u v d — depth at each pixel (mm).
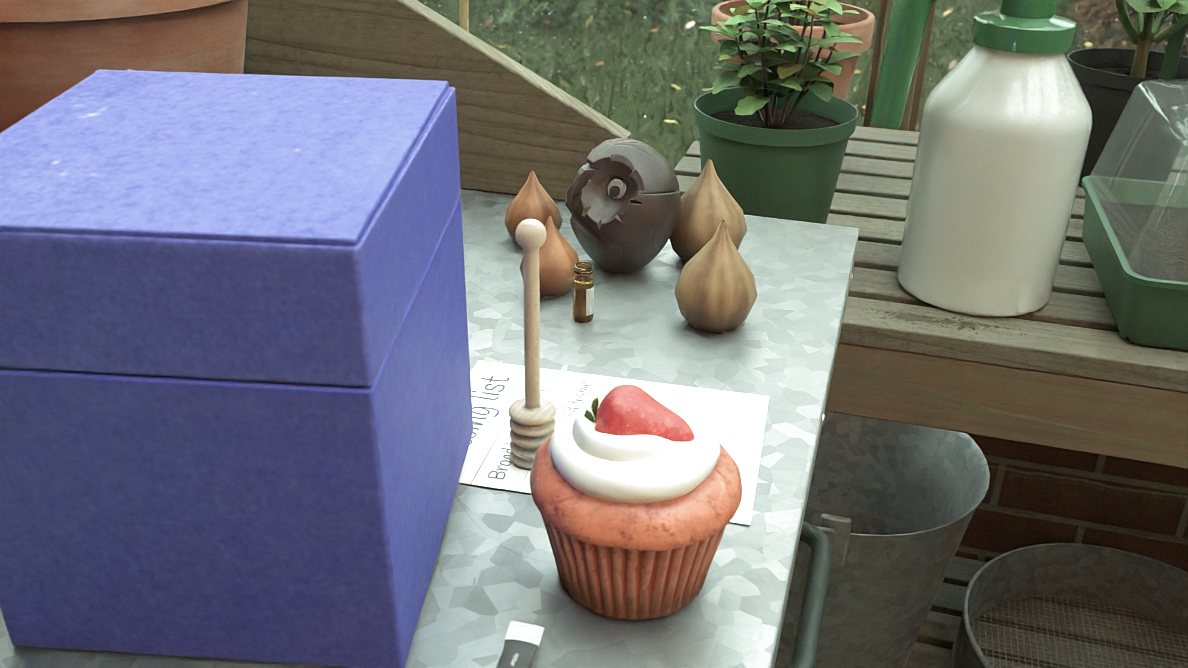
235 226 282
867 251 896
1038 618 1276
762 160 817
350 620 344
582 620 380
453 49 732
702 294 563
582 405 510
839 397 807
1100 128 1011
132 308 289
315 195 300
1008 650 1227
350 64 759
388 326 312
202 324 290
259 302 286
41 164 317
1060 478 1374
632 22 6303
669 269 656
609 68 5514
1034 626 1260
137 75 393
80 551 336
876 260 880
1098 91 998
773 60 824
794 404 515
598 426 367
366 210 292
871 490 1270
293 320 288
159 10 544
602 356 555
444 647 367
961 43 6101
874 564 1025
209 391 300
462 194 769
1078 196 1036
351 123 352
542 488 368
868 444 1257
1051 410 763
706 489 359
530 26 6418
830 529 988
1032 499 1399
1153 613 1275
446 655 363
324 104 368
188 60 579
